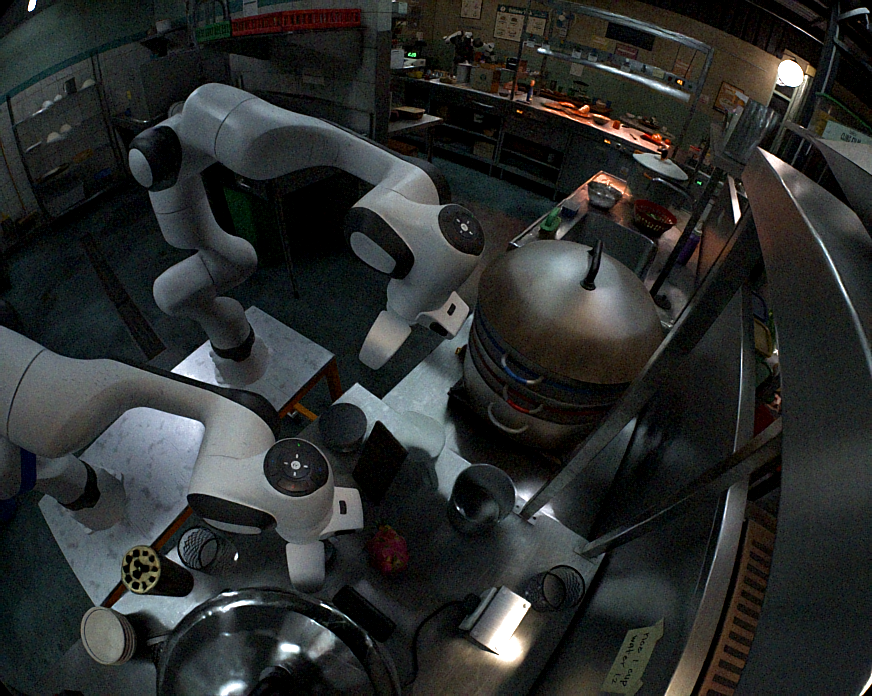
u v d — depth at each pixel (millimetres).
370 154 483
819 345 58
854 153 77
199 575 566
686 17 3394
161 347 1889
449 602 597
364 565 634
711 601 303
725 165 747
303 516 372
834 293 58
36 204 2470
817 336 60
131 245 2550
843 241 82
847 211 145
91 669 359
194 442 814
